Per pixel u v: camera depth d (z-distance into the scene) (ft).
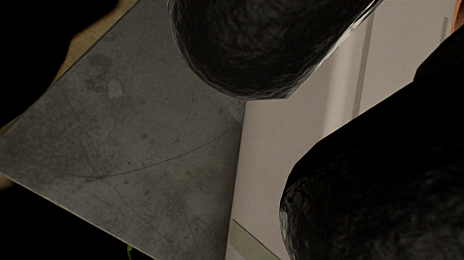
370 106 0.400
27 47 2.567
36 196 2.743
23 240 2.733
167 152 0.519
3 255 2.671
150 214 0.518
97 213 0.472
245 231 0.524
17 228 2.698
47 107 0.419
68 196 0.447
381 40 0.394
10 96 2.254
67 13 2.687
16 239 2.704
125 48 0.462
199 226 0.572
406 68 0.432
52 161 0.430
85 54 0.436
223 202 0.594
